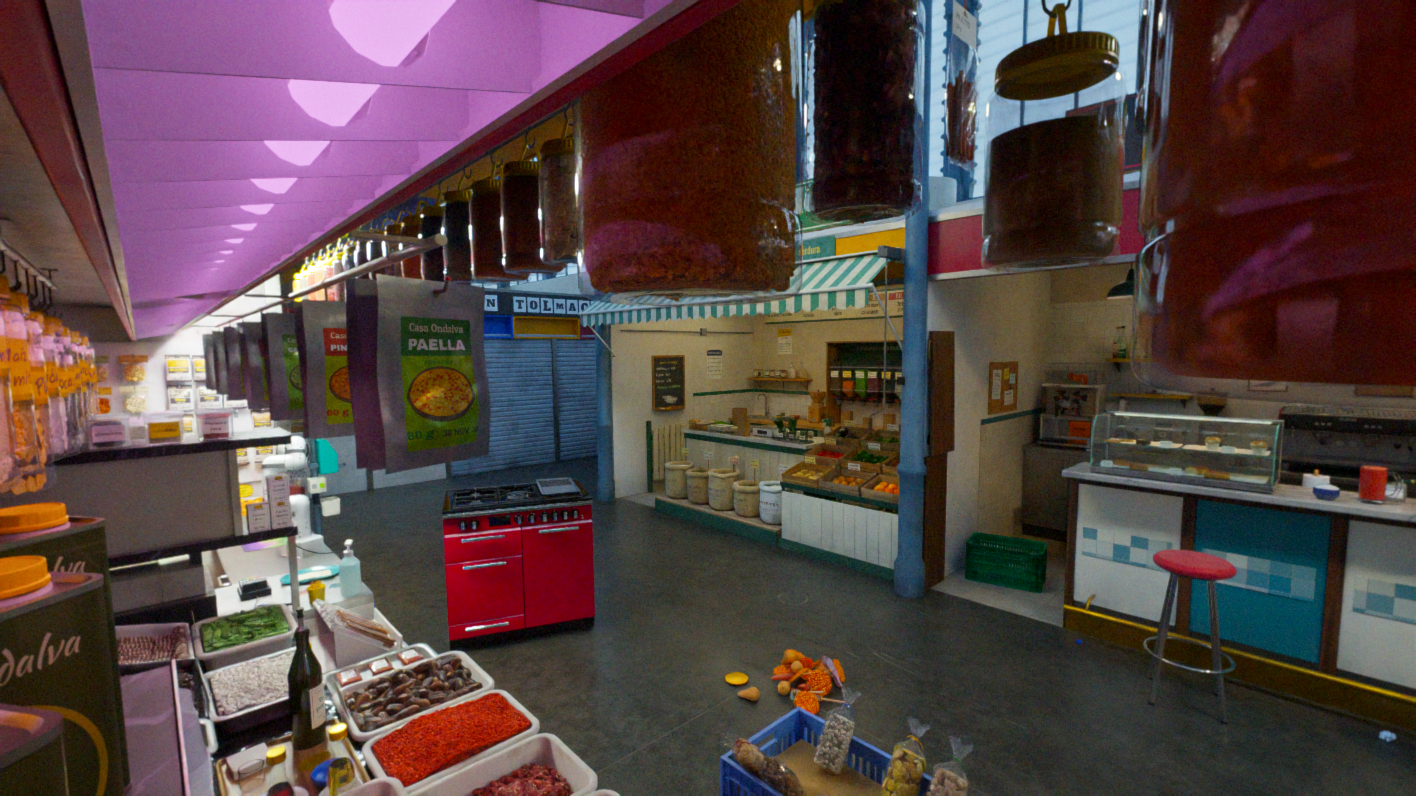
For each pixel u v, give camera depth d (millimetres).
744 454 6624
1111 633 3815
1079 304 6018
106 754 289
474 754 1425
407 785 1330
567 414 10382
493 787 1376
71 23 150
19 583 269
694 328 8417
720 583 4839
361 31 220
